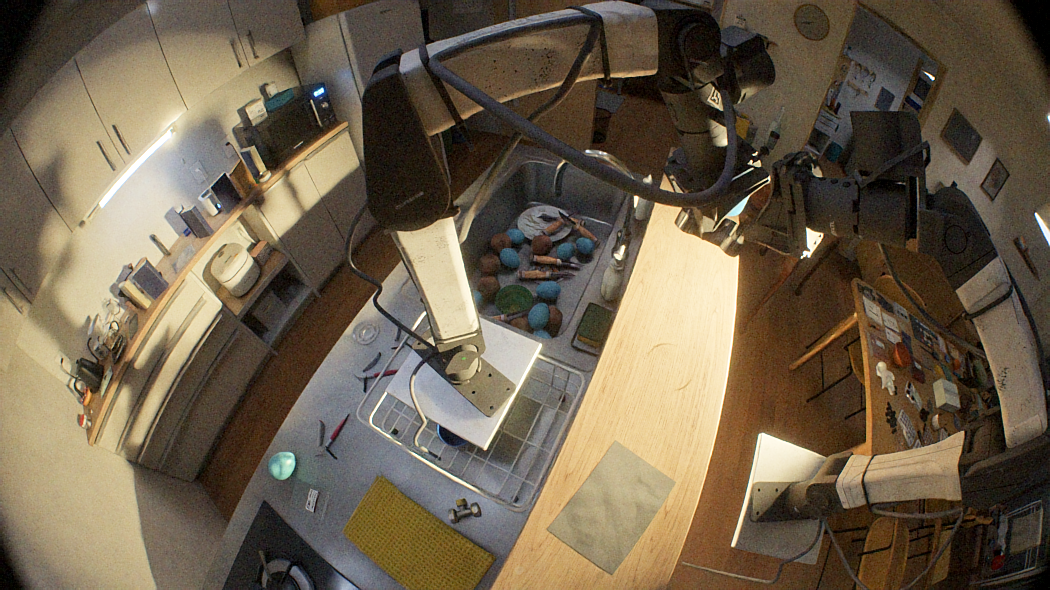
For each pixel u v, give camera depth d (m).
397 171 0.204
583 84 2.207
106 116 0.345
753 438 1.389
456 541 0.532
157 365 0.886
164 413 0.924
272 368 1.650
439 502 0.579
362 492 0.581
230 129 1.155
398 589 0.473
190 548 0.674
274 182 1.276
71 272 0.462
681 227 0.393
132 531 0.418
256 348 1.514
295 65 1.301
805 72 1.303
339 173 1.684
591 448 0.497
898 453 0.210
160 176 0.862
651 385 0.551
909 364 0.738
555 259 1.130
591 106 2.339
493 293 1.034
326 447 0.622
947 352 0.782
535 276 1.094
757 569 1.020
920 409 0.661
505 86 0.194
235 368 1.390
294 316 1.808
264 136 1.136
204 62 0.671
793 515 0.369
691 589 1.025
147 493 0.674
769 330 1.729
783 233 0.277
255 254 1.465
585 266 1.145
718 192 0.143
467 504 0.578
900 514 0.170
